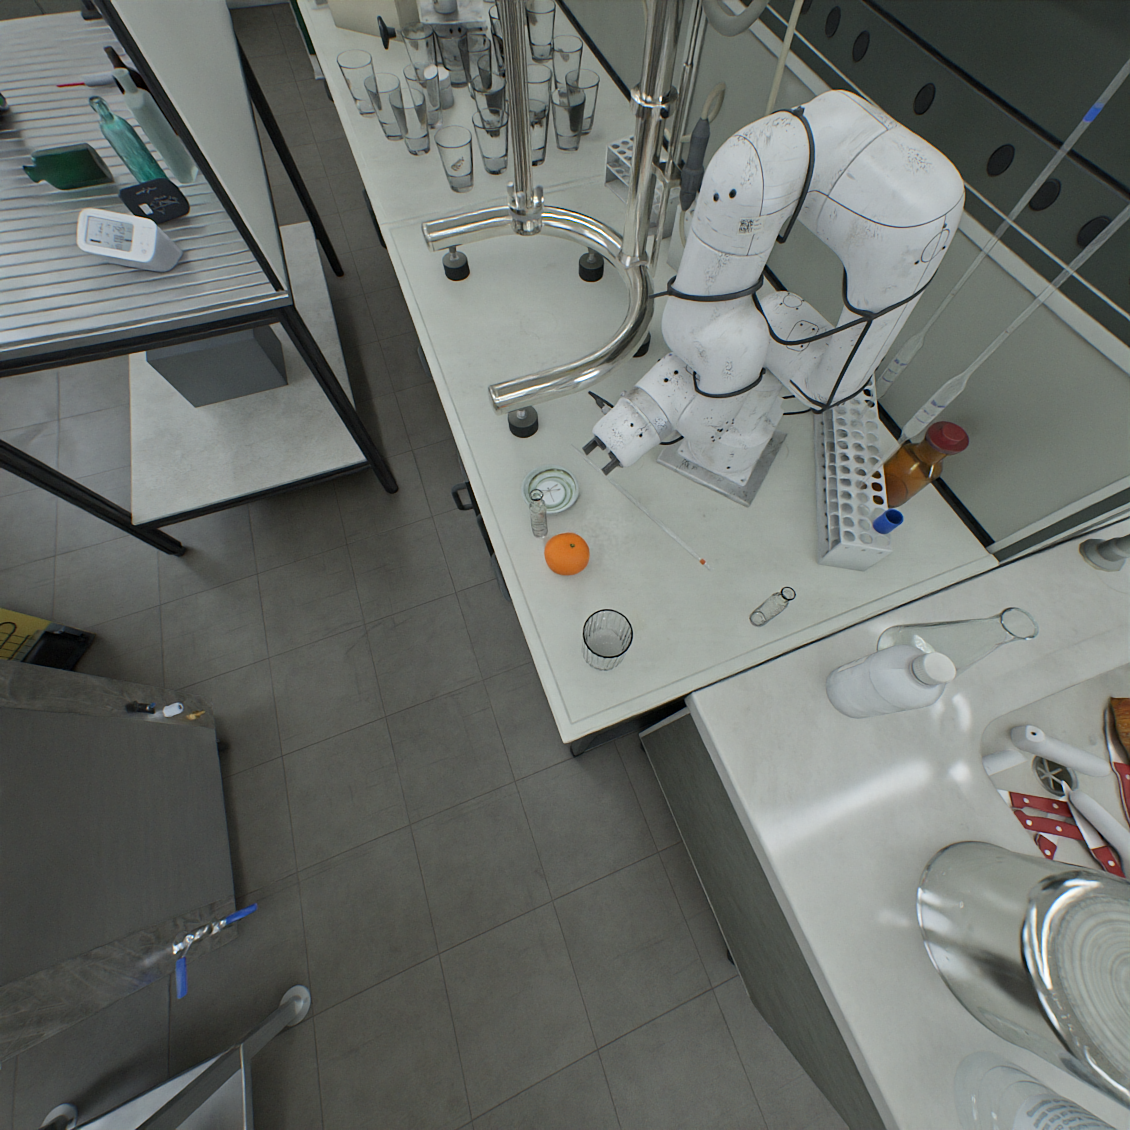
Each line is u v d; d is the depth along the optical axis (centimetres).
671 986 127.4
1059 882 48.4
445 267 100.8
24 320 103.5
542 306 100.0
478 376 92.3
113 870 99.2
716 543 78.5
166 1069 121.6
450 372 92.7
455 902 134.2
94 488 186.8
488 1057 121.8
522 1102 118.8
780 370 60.2
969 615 73.9
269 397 175.5
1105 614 74.1
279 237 120.5
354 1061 121.6
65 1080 121.2
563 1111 118.3
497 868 137.5
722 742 66.4
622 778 147.1
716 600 74.6
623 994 126.6
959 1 61.4
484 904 134.1
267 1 336.8
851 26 73.4
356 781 146.2
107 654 161.3
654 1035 123.6
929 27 64.8
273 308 111.8
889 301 42.8
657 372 59.1
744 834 76.9
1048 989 45.1
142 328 105.8
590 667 70.4
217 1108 101.1
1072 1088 53.4
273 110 290.6
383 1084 120.0
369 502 185.0
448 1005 125.6
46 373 209.1
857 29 72.8
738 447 75.4
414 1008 125.4
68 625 165.3
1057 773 85.8
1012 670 70.5
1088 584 76.0
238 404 174.1
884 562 77.3
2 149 126.2
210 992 126.9
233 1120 100.4
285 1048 122.6
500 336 96.6
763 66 89.4
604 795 145.2
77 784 98.5
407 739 151.1
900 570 76.8
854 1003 55.5
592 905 134.1
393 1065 121.3
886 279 40.8
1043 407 65.6
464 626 165.8
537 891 135.4
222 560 175.1
